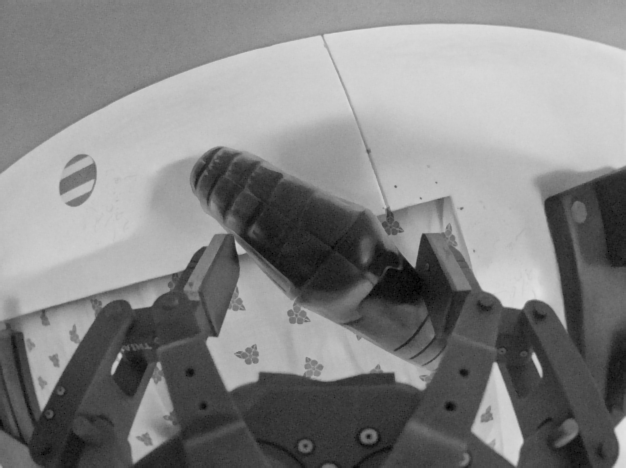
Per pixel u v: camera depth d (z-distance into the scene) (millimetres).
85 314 169
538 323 66
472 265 179
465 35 203
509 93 196
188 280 91
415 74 195
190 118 188
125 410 64
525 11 184
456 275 89
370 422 51
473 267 179
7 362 133
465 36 203
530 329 66
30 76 118
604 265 158
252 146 186
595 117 199
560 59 206
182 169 183
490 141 190
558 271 179
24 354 156
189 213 180
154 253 177
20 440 119
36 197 179
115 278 174
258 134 187
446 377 52
